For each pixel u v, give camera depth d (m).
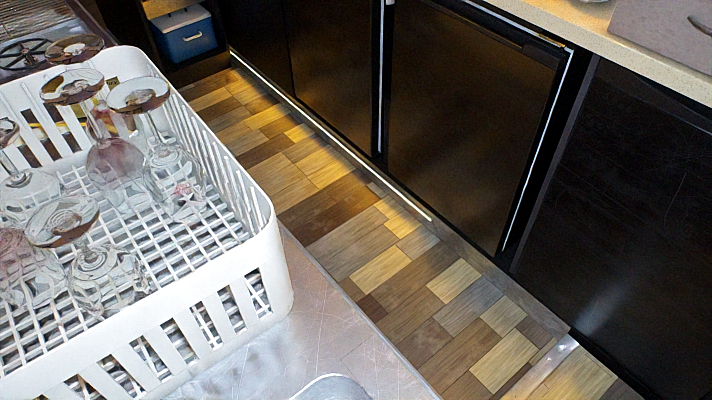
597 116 1.096
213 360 0.576
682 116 0.948
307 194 2.098
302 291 0.646
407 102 1.639
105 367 0.570
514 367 1.580
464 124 1.466
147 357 0.577
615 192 1.158
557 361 1.475
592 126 1.119
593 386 1.426
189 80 2.630
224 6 2.528
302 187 2.126
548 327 1.644
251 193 0.546
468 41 1.290
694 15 0.842
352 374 0.571
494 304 1.732
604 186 1.174
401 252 1.888
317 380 0.569
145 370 0.506
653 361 1.331
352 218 2.005
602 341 1.455
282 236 0.707
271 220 0.502
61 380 0.438
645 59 0.929
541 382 1.435
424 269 1.835
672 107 0.955
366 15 1.582
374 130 1.944
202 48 2.613
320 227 1.977
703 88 0.873
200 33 2.527
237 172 0.557
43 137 0.858
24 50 0.976
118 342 0.454
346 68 1.840
